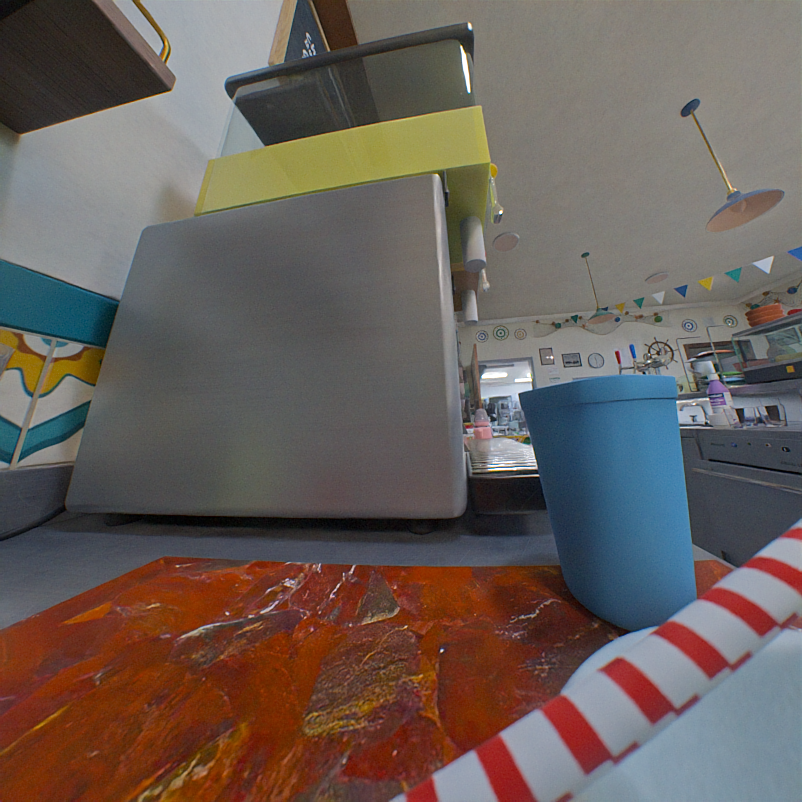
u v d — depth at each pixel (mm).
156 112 352
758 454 857
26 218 232
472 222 329
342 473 189
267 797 50
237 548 174
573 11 1089
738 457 926
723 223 1381
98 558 162
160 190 354
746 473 868
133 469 211
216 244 263
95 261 281
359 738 60
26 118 215
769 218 2403
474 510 184
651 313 4492
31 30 167
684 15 1101
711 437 1032
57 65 185
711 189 2061
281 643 90
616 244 2754
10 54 176
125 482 209
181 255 266
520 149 1713
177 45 384
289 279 239
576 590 100
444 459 183
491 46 1199
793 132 1612
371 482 185
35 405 232
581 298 4052
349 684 74
